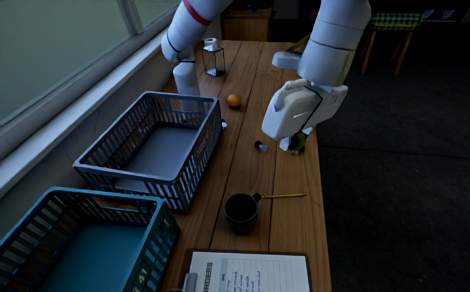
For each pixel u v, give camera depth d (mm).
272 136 352
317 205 699
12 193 574
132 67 953
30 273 526
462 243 1401
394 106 2444
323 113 425
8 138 596
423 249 1381
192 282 549
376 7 4038
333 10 292
